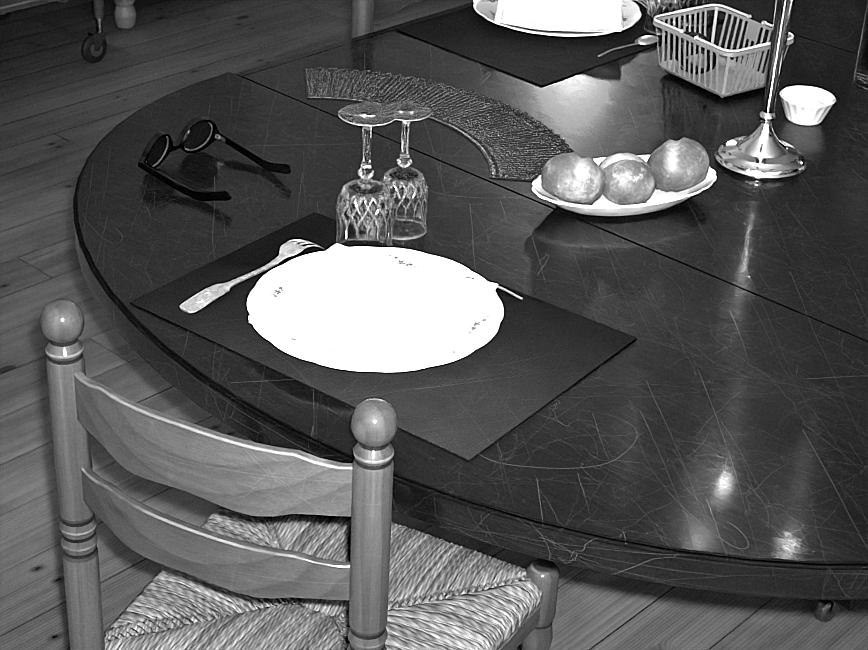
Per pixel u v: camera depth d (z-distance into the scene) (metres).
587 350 1.687
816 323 1.765
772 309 1.788
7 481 2.736
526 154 2.125
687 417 1.587
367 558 1.439
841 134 2.239
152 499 2.710
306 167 2.063
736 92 2.331
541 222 1.954
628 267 1.861
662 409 1.598
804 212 2.012
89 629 1.679
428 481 1.474
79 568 1.638
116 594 2.492
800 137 2.223
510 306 1.762
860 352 1.714
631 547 1.408
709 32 2.586
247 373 1.622
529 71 2.391
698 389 1.634
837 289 1.837
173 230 1.891
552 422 1.569
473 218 1.955
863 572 1.398
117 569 2.545
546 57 2.445
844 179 2.105
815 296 1.819
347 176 2.045
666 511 1.450
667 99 2.324
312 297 1.722
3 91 4.240
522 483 1.477
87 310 3.254
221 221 1.917
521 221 1.954
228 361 1.641
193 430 1.428
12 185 3.746
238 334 1.684
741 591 1.409
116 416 1.482
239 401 1.580
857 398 1.633
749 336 1.733
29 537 2.606
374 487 1.401
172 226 1.900
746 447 1.546
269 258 1.835
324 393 1.596
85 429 1.567
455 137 2.169
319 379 1.614
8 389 2.986
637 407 1.599
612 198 1.985
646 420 1.579
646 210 1.967
